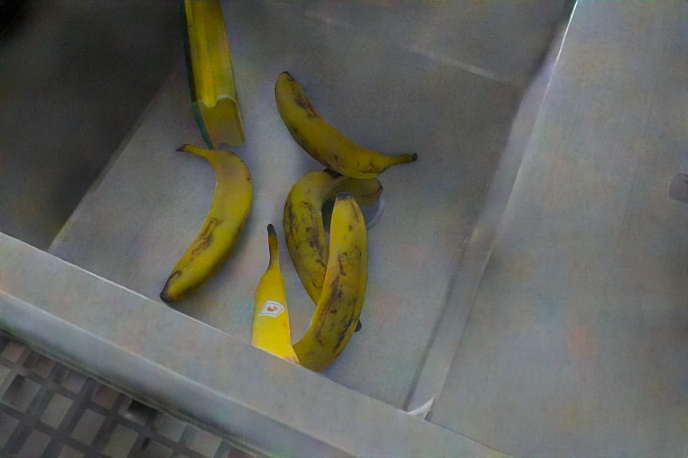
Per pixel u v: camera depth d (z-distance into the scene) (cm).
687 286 35.8
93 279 35.4
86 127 61.8
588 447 31.8
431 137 70.3
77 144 61.4
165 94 72.4
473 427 32.1
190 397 22.8
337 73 74.1
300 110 66.7
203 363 33.4
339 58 75.1
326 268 59.2
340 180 67.6
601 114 41.0
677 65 43.0
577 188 38.5
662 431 32.1
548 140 40.0
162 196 66.4
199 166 68.2
